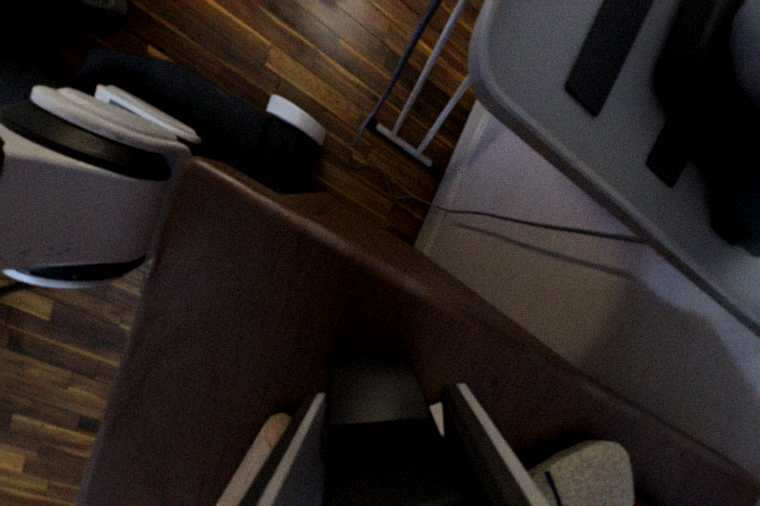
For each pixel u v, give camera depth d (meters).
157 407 0.096
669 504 0.157
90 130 0.255
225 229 0.089
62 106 0.243
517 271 0.484
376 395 0.083
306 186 0.918
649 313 0.283
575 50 0.100
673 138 0.112
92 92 0.523
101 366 0.909
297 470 0.056
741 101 0.097
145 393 0.094
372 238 0.326
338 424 0.072
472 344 0.114
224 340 0.095
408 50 0.188
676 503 0.158
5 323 0.838
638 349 0.280
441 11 0.892
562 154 0.099
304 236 0.094
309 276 0.096
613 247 0.342
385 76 0.899
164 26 0.773
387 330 0.106
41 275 0.267
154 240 0.400
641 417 0.141
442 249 0.808
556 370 0.125
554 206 0.458
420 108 0.937
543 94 0.101
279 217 0.092
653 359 0.266
